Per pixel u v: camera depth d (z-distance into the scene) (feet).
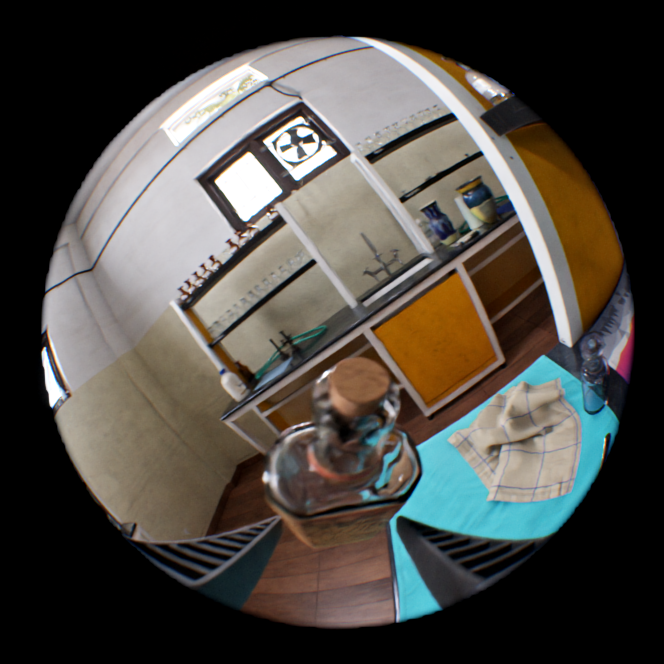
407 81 5.241
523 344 5.198
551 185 0.922
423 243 5.198
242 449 8.569
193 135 5.757
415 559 0.295
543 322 5.180
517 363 4.915
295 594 3.067
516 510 0.713
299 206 6.476
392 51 0.746
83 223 6.100
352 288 7.049
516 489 0.788
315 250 5.323
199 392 7.981
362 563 3.280
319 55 4.902
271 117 5.864
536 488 0.721
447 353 4.886
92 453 4.080
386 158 6.079
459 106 0.849
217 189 6.637
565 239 0.998
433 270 4.210
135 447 5.714
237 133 5.836
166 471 6.190
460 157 5.962
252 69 5.097
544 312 5.395
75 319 5.541
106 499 3.469
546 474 0.735
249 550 0.252
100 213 6.247
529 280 5.310
